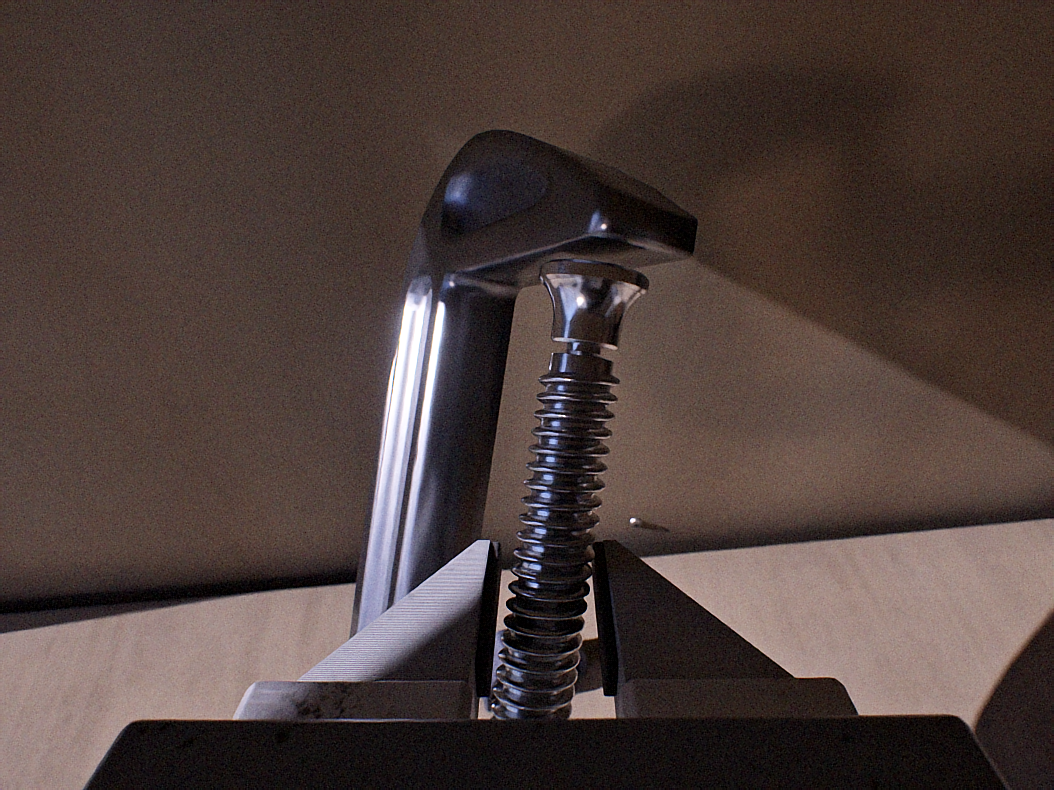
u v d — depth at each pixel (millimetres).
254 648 367
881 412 354
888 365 328
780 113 230
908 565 407
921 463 392
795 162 244
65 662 360
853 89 227
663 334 297
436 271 159
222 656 363
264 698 84
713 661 93
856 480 397
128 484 330
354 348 284
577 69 213
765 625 379
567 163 109
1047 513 452
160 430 306
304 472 338
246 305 263
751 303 290
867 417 356
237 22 193
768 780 60
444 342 155
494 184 148
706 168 242
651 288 278
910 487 409
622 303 111
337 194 234
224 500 347
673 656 94
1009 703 349
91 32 190
